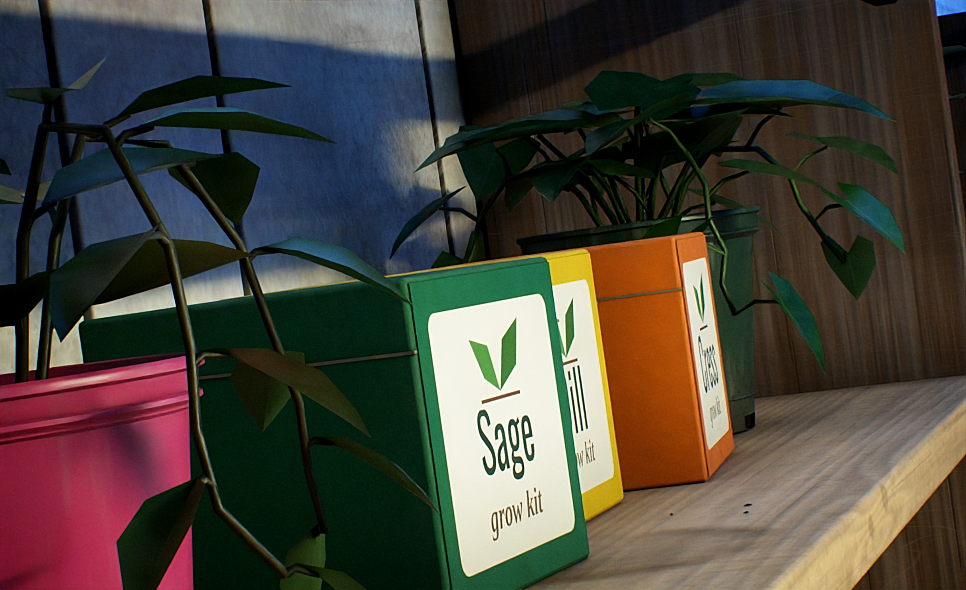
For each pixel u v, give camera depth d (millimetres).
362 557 670
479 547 682
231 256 532
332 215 1148
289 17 1127
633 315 937
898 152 1297
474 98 1369
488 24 1364
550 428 742
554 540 734
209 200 557
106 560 491
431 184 1310
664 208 1145
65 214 535
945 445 1039
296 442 676
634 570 720
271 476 680
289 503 679
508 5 1360
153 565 443
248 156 1058
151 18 984
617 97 1122
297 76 1128
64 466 484
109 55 942
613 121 1167
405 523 664
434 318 673
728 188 1327
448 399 675
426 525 662
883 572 1314
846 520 776
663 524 822
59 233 533
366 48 1237
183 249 529
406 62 1296
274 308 676
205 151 1019
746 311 1129
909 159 1296
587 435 868
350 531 671
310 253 568
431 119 1329
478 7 1365
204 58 1031
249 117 480
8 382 569
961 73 2373
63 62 904
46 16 900
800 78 1311
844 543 763
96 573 489
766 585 656
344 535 672
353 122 1204
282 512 680
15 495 480
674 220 1072
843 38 1303
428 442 661
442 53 1352
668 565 721
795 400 1277
